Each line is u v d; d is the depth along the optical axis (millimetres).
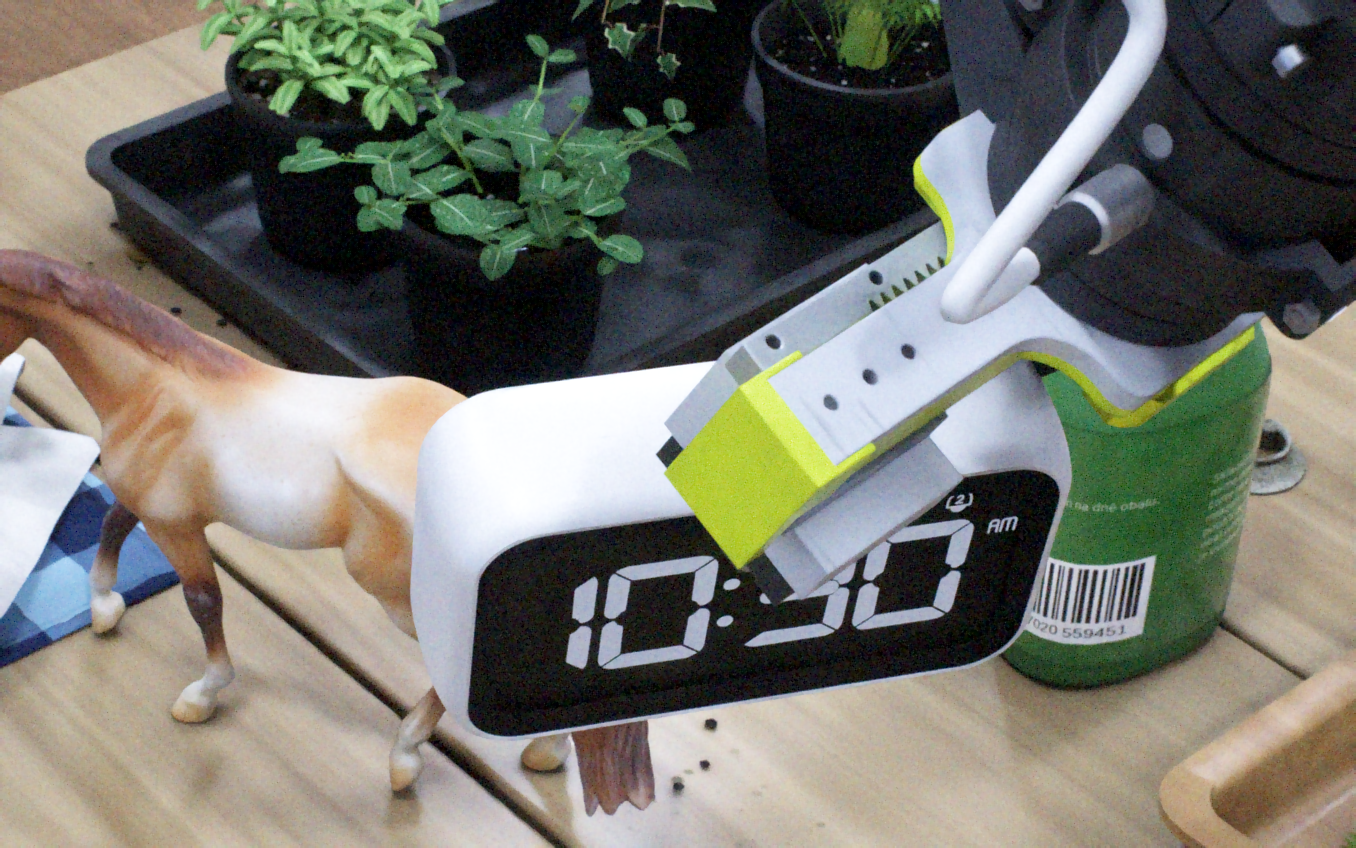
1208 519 888
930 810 864
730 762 877
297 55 1010
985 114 532
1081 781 877
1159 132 482
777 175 1108
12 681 892
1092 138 452
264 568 940
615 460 581
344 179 1041
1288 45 443
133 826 845
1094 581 881
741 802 863
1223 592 920
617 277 1078
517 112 1007
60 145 1141
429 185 983
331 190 1044
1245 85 465
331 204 1048
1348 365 1058
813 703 900
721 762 877
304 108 1048
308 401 807
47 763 864
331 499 798
